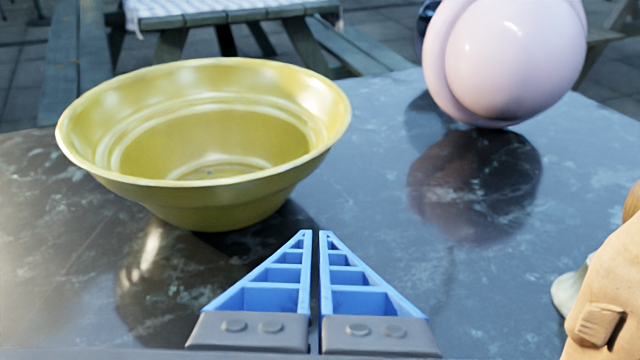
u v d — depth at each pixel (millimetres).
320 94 615
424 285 494
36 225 567
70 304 468
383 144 738
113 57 3028
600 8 4674
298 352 83
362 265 126
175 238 550
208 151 671
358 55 2173
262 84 671
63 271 505
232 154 676
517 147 735
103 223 571
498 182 654
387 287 111
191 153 661
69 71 1969
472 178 662
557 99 668
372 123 797
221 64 668
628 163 699
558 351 429
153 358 72
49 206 598
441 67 711
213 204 449
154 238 550
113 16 2864
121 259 521
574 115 831
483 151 724
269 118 659
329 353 83
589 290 223
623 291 208
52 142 732
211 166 666
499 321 456
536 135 768
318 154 459
